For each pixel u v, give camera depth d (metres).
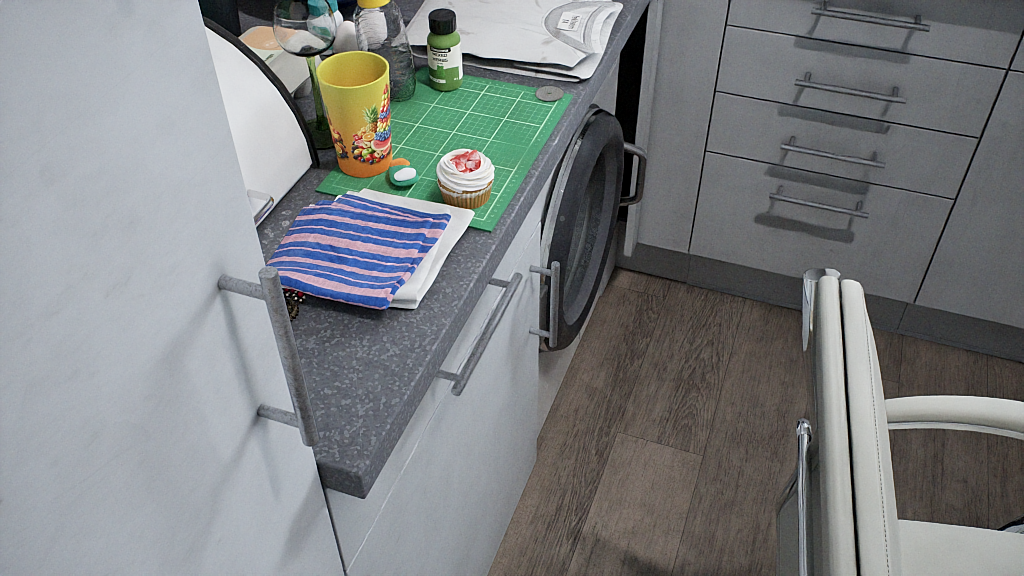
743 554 1.746
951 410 1.150
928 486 1.855
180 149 0.520
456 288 0.956
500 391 1.341
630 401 2.021
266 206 0.967
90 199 0.462
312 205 1.054
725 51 1.790
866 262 1.993
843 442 0.841
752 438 1.945
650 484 1.863
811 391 1.137
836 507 0.791
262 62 1.036
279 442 0.718
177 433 0.583
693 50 1.812
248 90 1.015
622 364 2.100
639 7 1.440
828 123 1.813
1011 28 1.580
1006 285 1.909
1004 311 1.952
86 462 0.506
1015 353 2.090
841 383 0.893
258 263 0.627
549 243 1.513
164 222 0.521
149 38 0.475
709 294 2.267
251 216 0.605
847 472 0.818
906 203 1.867
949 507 1.819
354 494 0.811
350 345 0.898
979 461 1.898
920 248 1.923
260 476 0.702
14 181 0.414
